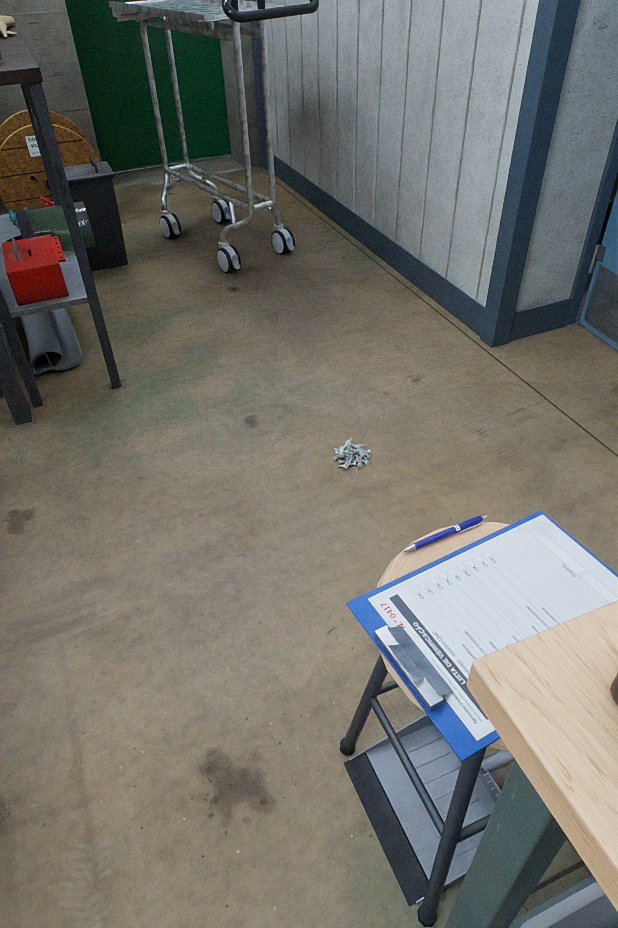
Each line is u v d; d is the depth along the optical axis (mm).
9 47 1772
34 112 2344
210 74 3818
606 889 313
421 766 1156
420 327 2370
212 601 1453
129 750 1199
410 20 2196
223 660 1337
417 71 2243
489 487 1708
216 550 1569
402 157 2483
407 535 1586
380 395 2047
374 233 2834
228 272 2766
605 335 2216
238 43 2237
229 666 1326
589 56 1742
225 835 1083
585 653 384
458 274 2349
